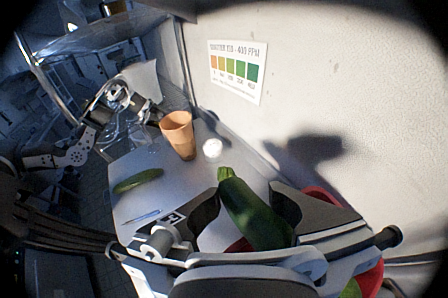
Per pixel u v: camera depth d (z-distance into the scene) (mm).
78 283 421
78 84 1631
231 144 447
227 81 302
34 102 868
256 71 216
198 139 483
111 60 3399
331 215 56
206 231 283
